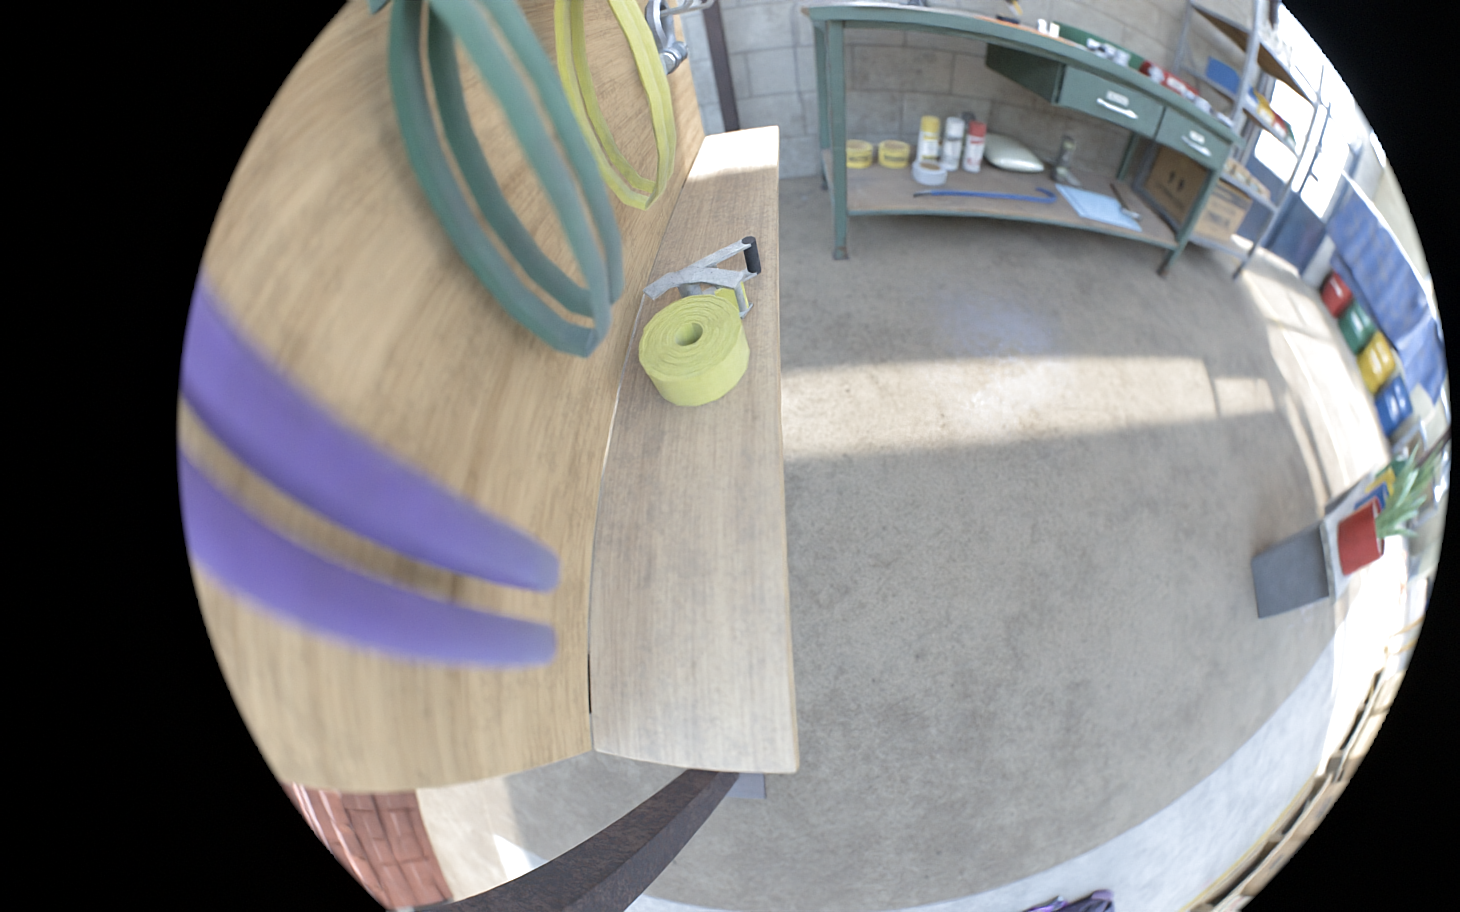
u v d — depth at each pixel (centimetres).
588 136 22.2
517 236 16.6
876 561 80.1
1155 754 48.5
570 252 26.5
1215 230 109.7
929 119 103.7
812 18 54.1
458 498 8.1
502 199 14.8
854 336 108.4
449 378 14.9
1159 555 73.1
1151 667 60.4
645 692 23.4
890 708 65.6
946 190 109.2
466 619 7.4
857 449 92.4
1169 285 120.1
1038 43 52.6
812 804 56.2
